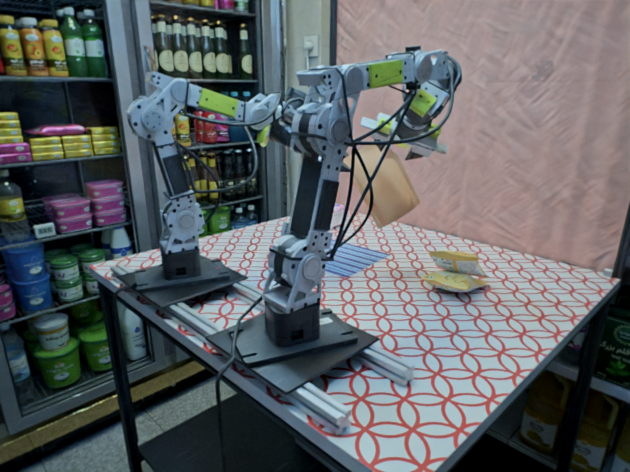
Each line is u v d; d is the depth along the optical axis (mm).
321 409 662
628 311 1374
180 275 1072
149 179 1773
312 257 761
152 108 928
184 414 1989
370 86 759
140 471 1504
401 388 754
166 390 2094
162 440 1532
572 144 1216
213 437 1546
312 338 804
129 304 1147
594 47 1130
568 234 1274
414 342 890
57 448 1800
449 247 1420
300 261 758
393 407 709
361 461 607
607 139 1154
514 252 1379
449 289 1082
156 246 1862
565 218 1267
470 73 1363
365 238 1503
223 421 1620
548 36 1195
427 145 999
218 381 722
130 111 931
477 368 808
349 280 1175
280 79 2070
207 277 1073
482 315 997
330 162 746
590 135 1180
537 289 1126
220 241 1469
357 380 774
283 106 1061
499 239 1417
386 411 700
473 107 1382
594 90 1148
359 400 725
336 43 1686
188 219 1030
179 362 2066
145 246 1775
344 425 656
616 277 1194
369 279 1182
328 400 678
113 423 1935
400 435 652
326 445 653
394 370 763
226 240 1479
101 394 1794
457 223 1515
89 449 1796
